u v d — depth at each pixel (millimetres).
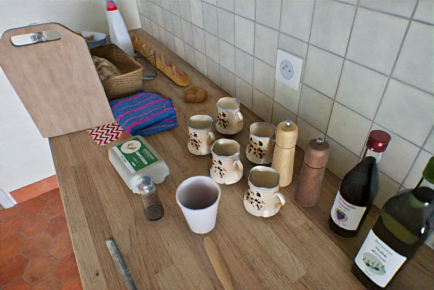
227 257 564
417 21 436
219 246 583
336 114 648
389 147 561
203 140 756
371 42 512
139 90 1077
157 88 1102
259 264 550
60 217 1762
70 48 749
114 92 1014
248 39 827
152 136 872
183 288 521
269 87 828
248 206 625
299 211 640
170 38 1350
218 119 841
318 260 551
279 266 545
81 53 765
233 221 627
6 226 1727
